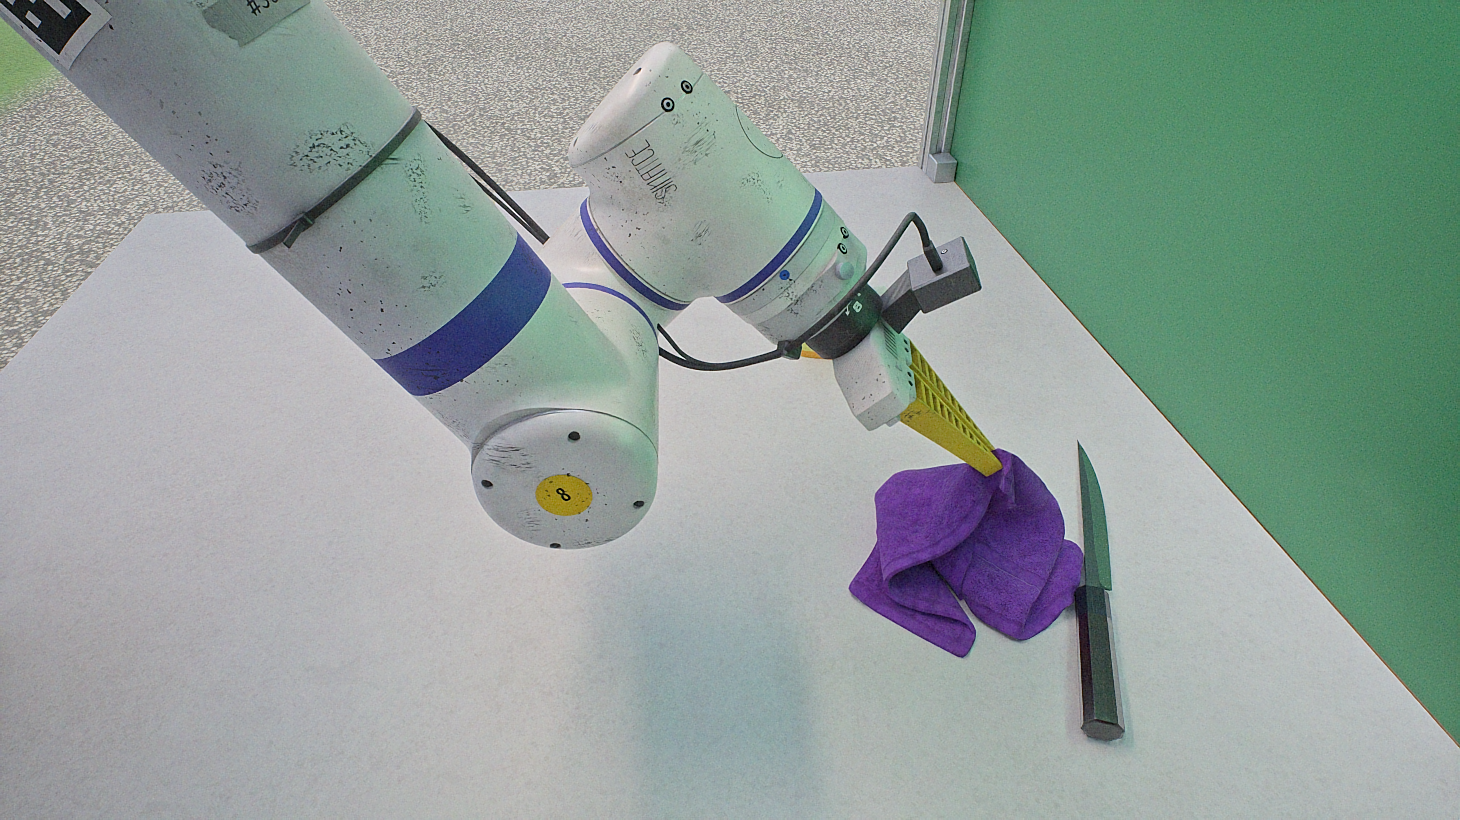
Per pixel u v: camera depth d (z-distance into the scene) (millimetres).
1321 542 711
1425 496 613
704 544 763
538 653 672
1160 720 622
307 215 349
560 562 747
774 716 626
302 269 369
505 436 424
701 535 772
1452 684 606
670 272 537
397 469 846
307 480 834
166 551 761
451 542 767
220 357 1006
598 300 512
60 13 299
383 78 372
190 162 337
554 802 576
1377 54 618
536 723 623
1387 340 631
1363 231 643
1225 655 666
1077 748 605
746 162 511
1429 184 588
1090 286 1026
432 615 702
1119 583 724
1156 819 564
